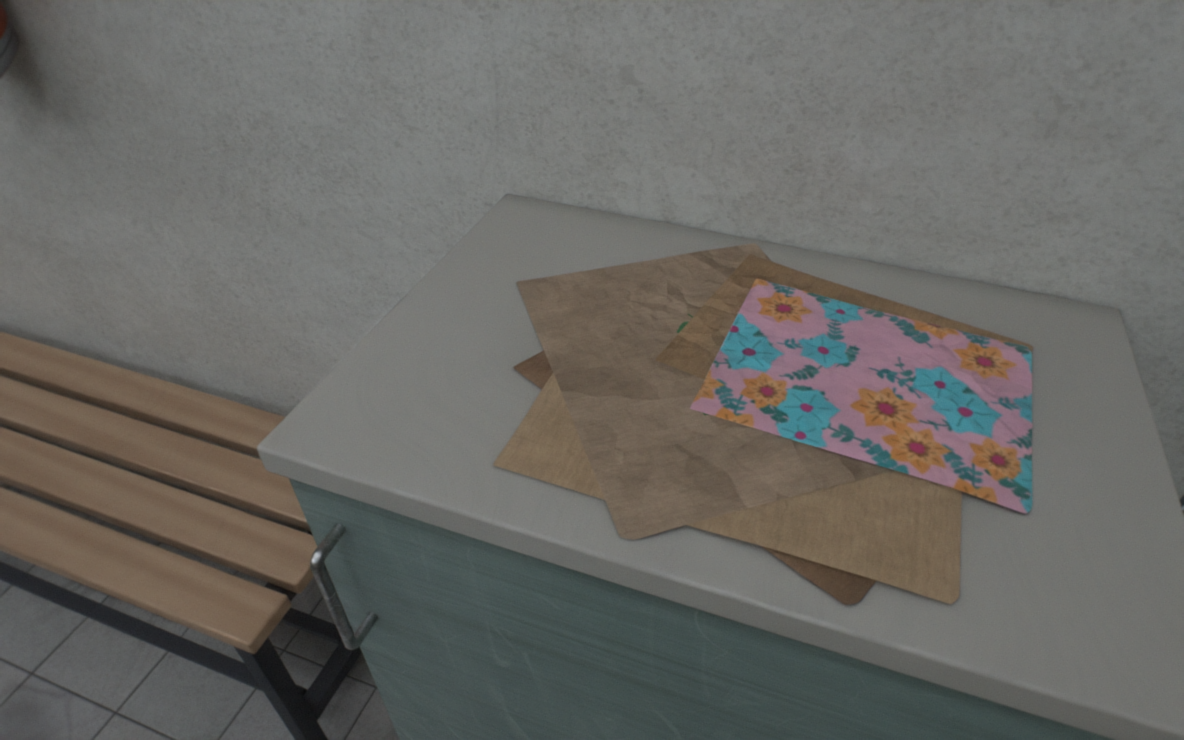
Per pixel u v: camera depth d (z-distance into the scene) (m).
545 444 0.504
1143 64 0.526
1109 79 0.539
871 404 0.531
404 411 0.529
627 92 0.675
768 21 0.596
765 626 0.423
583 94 0.691
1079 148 0.575
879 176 0.644
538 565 0.491
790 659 0.458
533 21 0.663
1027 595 0.418
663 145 0.696
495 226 0.732
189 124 0.892
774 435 0.509
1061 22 0.527
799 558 0.434
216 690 1.274
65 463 1.080
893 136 0.618
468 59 0.709
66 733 1.214
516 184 0.782
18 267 1.241
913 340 0.592
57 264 1.192
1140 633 0.400
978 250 0.654
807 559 0.432
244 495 1.038
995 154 0.599
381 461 0.492
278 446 0.501
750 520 0.454
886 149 0.627
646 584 0.438
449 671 0.663
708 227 0.735
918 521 0.454
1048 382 0.560
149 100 0.889
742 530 0.447
